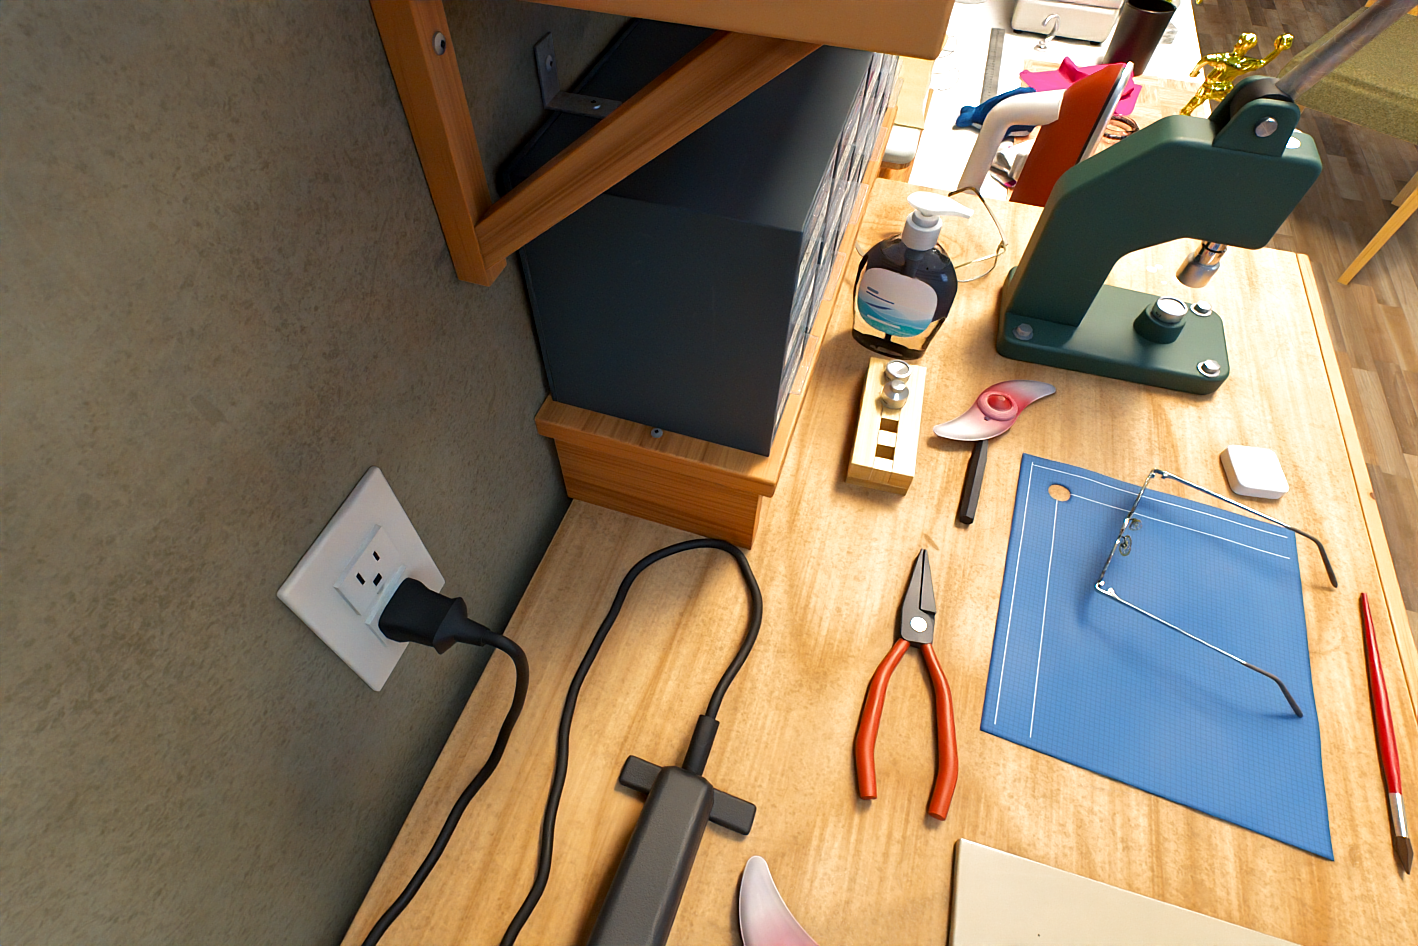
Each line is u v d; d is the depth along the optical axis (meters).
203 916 0.305
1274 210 0.524
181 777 0.272
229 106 0.219
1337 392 0.632
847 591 0.520
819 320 0.546
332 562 0.317
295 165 0.249
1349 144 2.526
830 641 0.498
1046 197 0.885
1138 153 0.529
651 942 0.341
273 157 0.239
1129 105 1.215
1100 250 0.589
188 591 0.253
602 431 0.482
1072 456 0.592
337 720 0.362
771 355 0.396
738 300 0.373
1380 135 2.560
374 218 0.293
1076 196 0.562
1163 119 0.533
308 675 0.330
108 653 0.229
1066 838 0.424
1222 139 0.500
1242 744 0.454
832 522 0.555
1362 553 0.536
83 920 0.247
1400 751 0.452
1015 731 0.460
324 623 0.323
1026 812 0.433
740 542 0.536
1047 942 0.387
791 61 0.227
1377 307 2.022
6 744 0.206
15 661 0.202
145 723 0.250
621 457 0.500
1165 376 0.623
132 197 0.199
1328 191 2.357
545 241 0.386
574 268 0.394
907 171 1.075
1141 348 0.635
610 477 0.526
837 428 0.611
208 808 0.291
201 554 0.254
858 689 0.478
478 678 0.520
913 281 0.587
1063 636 0.497
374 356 0.315
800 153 0.369
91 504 0.211
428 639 0.358
